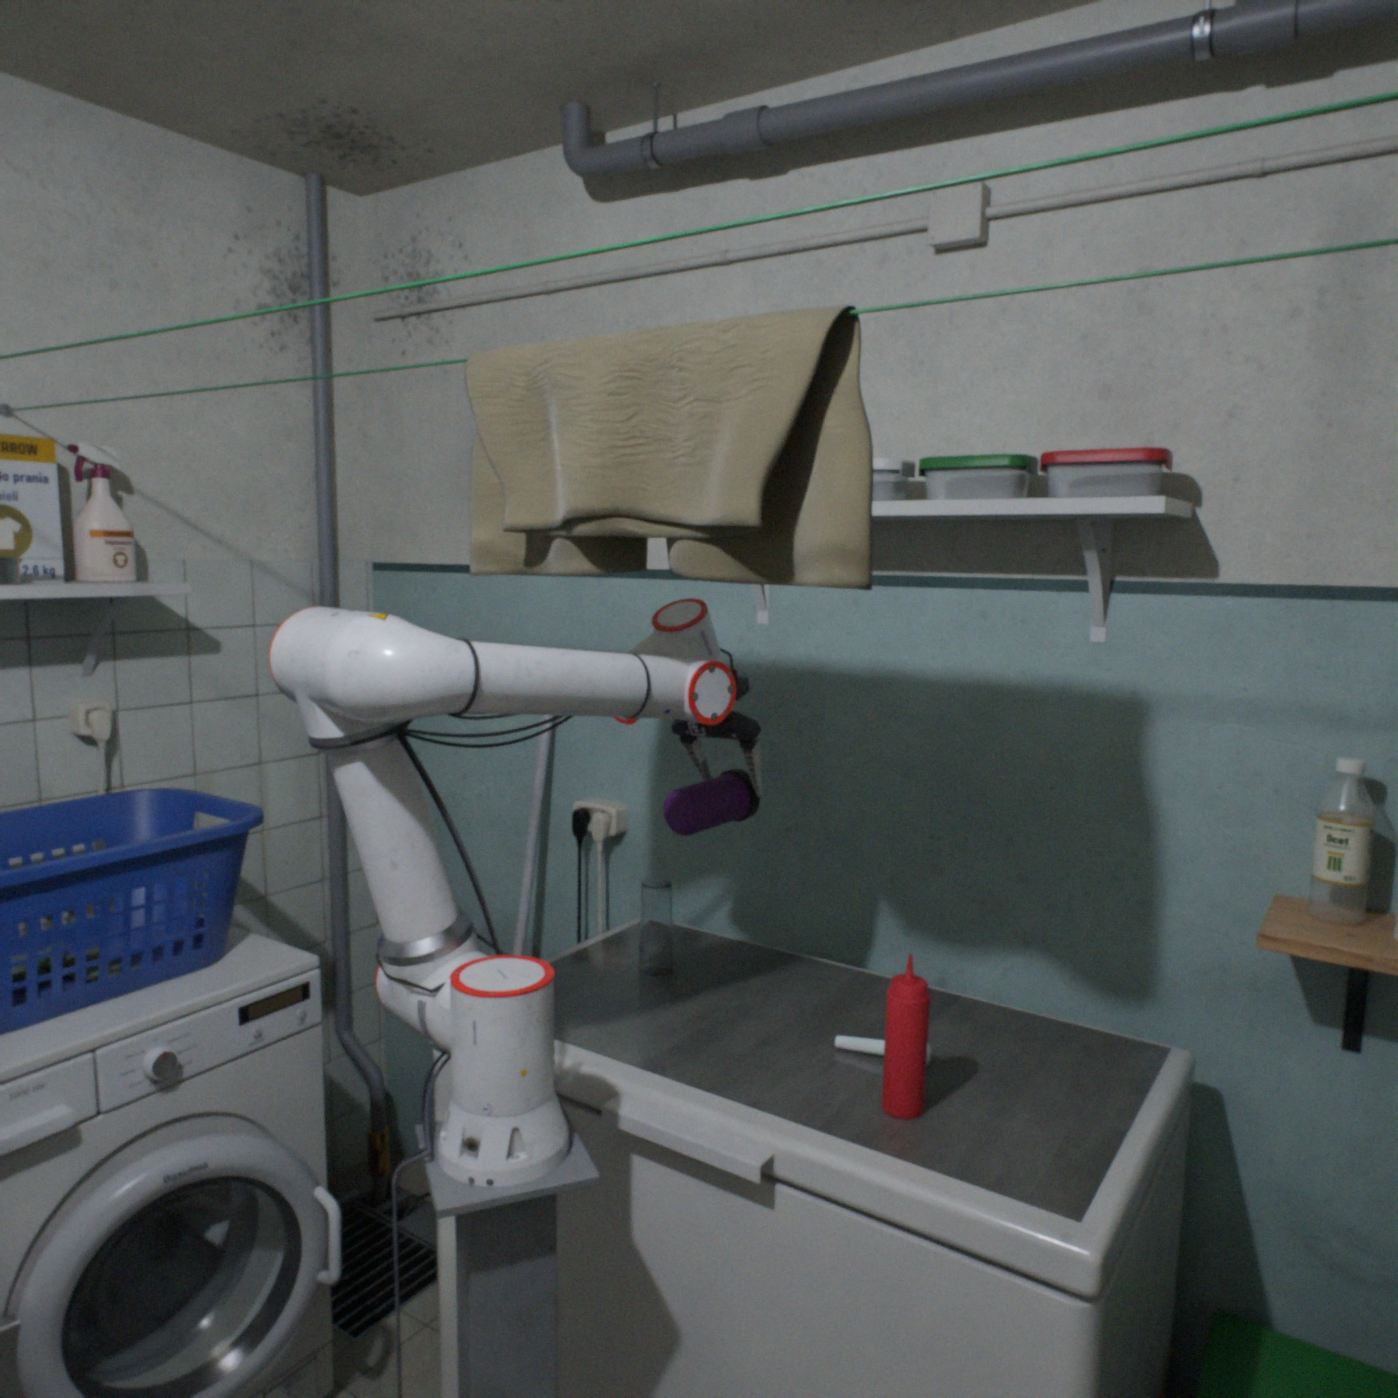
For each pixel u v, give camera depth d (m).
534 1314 1.224
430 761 2.536
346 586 2.519
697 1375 1.403
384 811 1.195
